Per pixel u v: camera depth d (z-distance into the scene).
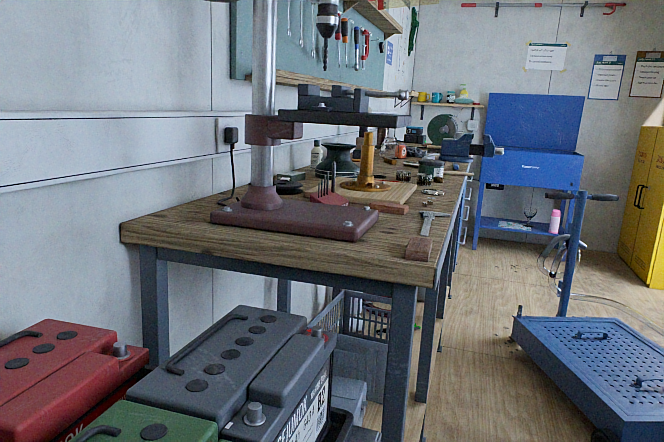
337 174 1.639
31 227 0.784
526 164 3.908
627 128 4.085
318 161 1.837
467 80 4.364
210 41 1.215
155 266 0.992
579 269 3.804
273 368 0.630
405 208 1.172
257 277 1.654
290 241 0.902
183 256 0.973
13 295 0.768
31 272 0.794
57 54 0.794
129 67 0.954
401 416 0.900
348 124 0.877
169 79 1.076
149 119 0.958
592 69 4.067
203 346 0.676
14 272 0.765
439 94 4.315
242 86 1.399
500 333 2.631
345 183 1.397
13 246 0.758
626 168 4.147
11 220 0.749
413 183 1.671
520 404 2.002
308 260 0.867
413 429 1.542
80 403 0.581
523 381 2.174
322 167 1.660
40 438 0.528
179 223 0.987
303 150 1.941
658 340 2.655
